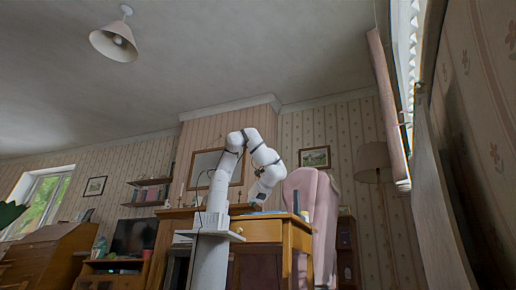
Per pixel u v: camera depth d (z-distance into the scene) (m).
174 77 3.162
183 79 3.185
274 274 1.639
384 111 1.896
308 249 1.459
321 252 1.806
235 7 2.325
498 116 0.387
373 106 3.127
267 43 2.650
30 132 4.601
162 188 3.694
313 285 1.315
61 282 3.665
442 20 0.600
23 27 2.729
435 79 0.733
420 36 2.158
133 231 3.501
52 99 3.710
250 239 1.271
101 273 3.287
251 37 2.595
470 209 0.591
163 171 4.060
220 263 1.073
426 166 0.621
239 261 1.640
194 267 1.058
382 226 2.618
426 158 0.596
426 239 0.920
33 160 5.505
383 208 2.445
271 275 1.643
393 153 1.750
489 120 0.416
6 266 2.867
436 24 0.606
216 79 3.154
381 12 2.307
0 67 3.260
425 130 0.583
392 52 2.338
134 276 3.233
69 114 4.023
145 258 3.116
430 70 0.725
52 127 4.406
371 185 2.799
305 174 1.866
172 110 3.786
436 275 0.843
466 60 0.481
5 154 5.464
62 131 4.510
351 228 2.467
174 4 2.333
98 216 4.229
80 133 4.542
